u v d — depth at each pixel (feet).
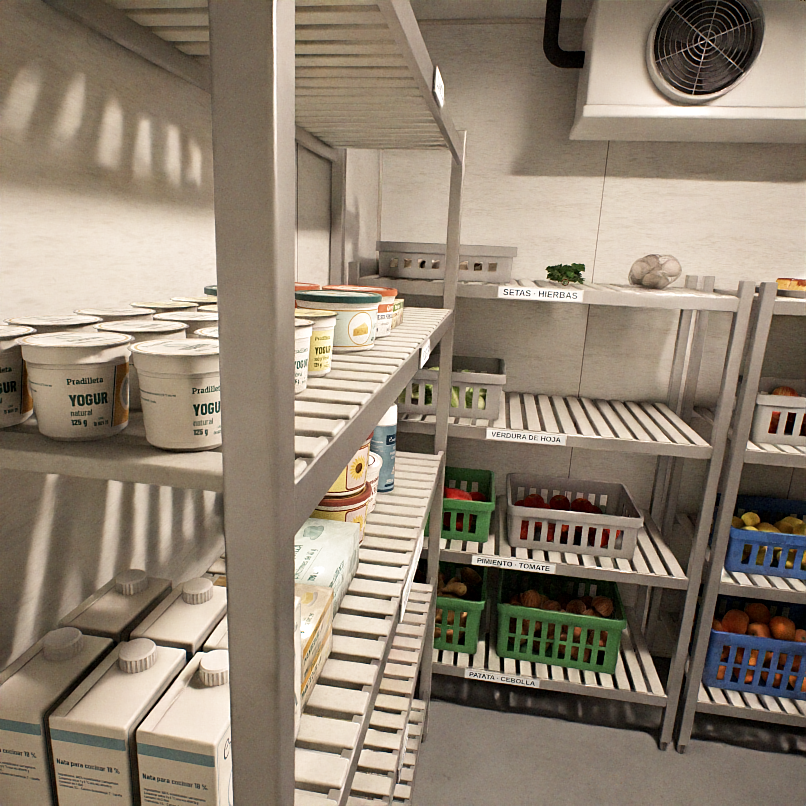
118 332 1.509
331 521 3.250
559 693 6.937
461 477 7.030
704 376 6.810
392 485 4.351
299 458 1.330
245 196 0.937
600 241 6.650
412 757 5.158
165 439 1.278
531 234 6.749
